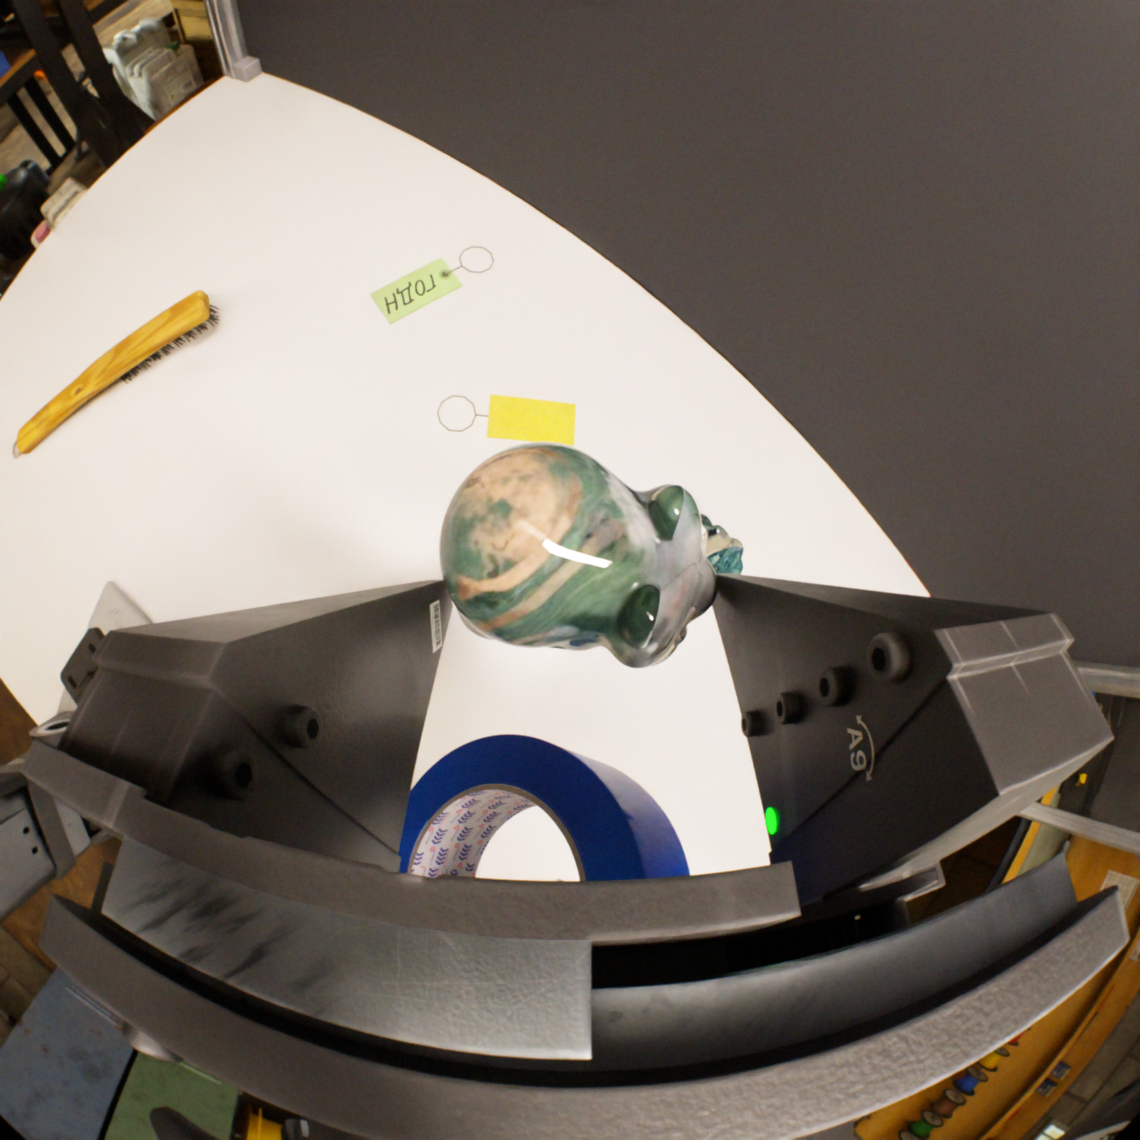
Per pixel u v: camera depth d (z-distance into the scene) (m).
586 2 0.166
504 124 0.306
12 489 0.243
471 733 0.373
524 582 0.104
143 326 0.255
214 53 0.684
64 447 0.266
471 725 0.373
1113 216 0.086
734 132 0.222
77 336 0.264
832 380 0.376
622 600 0.108
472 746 0.166
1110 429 0.183
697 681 0.431
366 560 0.353
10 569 0.243
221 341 0.316
